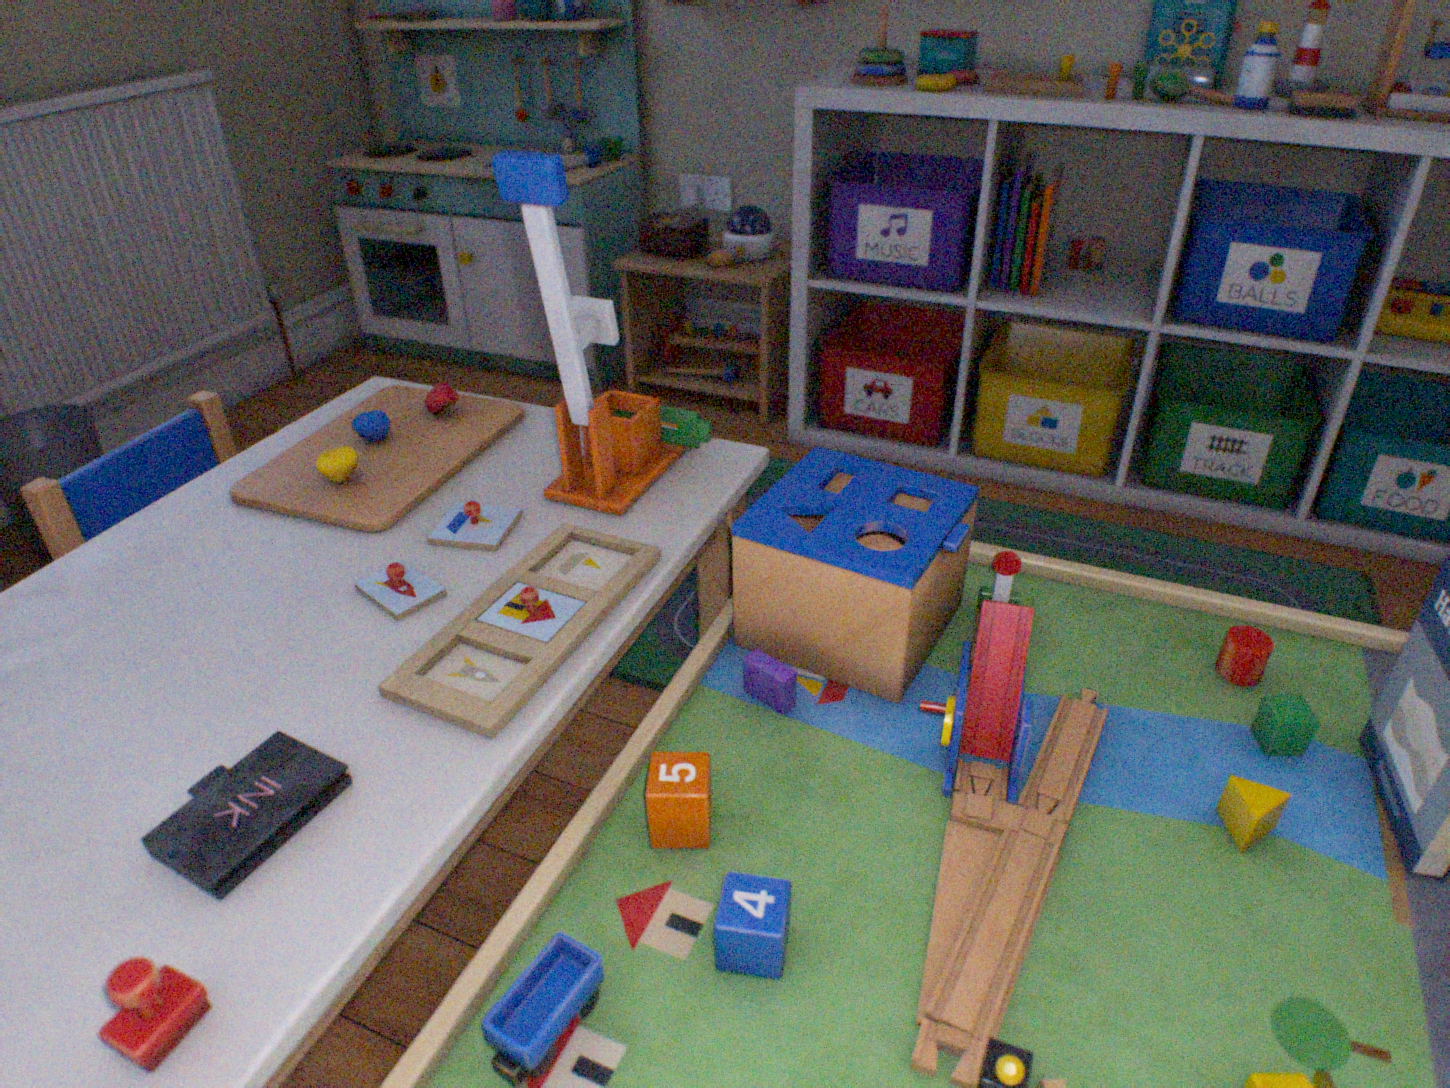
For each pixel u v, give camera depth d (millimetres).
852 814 732
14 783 634
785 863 695
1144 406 2234
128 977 457
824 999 605
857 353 2055
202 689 714
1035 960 624
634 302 2311
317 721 684
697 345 2393
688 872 689
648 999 607
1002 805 724
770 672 812
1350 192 1854
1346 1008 586
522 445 1041
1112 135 1980
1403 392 1930
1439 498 1717
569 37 2312
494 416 1076
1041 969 618
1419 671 697
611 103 2360
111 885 564
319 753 633
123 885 564
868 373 2074
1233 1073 555
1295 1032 574
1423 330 1674
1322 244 1592
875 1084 558
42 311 1882
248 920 544
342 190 2477
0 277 1784
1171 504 1922
